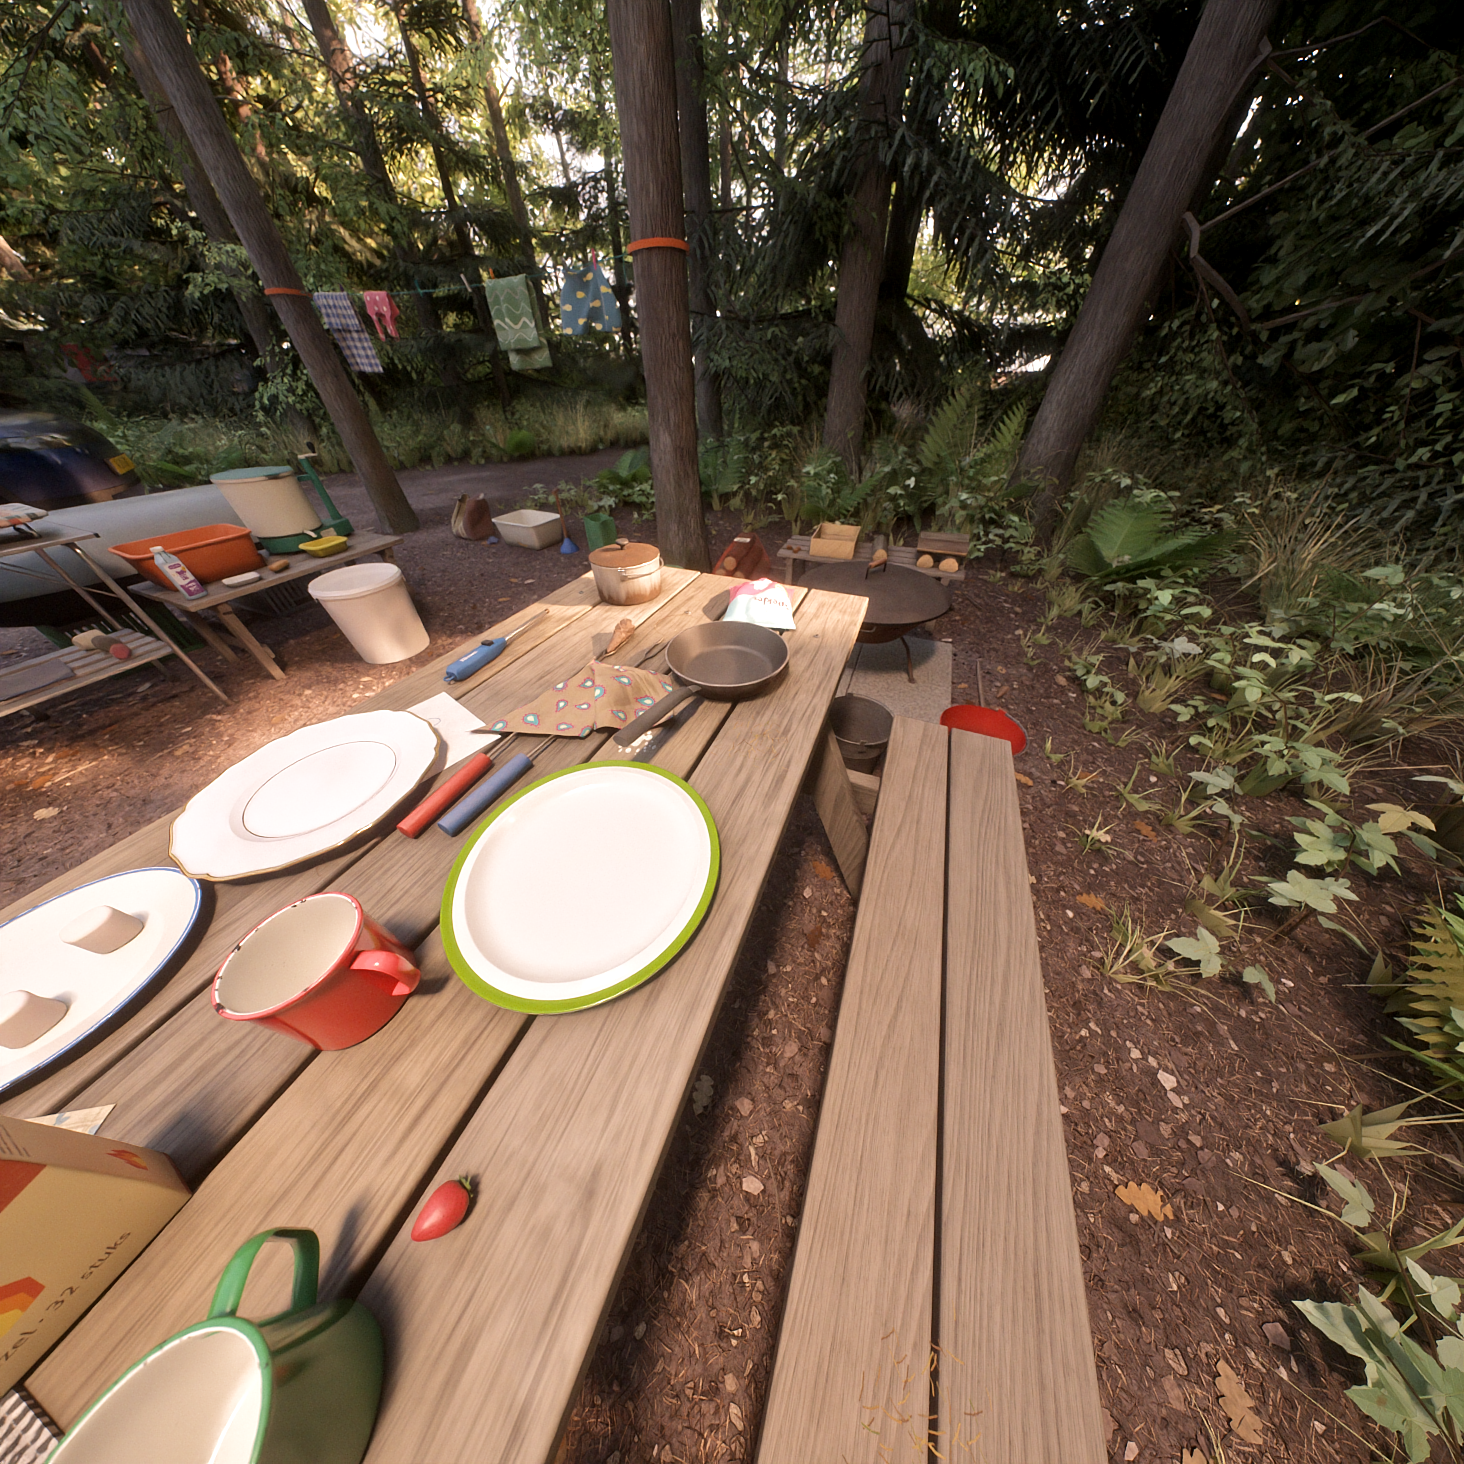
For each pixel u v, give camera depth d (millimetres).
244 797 498
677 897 397
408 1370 218
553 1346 223
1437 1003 776
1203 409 4922
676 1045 320
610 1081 305
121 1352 223
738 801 498
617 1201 261
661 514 2706
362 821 461
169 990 354
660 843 445
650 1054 316
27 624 1868
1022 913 685
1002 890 715
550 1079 306
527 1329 227
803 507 3501
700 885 394
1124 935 1071
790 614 826
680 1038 324
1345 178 1957
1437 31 3208
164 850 459
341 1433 189
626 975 338
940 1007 612
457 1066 313
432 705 649
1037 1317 397
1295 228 2895
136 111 4752
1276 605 2253
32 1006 323
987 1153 479
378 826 479
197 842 444
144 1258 247
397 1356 221
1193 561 2131
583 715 603
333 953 354
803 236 3531
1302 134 3816
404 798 482
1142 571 2268
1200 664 1926
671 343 2162
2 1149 198
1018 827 811
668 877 415
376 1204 262
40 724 1823
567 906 394
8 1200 198
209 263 6392
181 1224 257
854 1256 425
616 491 4630
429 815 472
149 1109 297
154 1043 326
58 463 3282
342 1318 213
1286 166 3847
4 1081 300
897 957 638
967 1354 382
